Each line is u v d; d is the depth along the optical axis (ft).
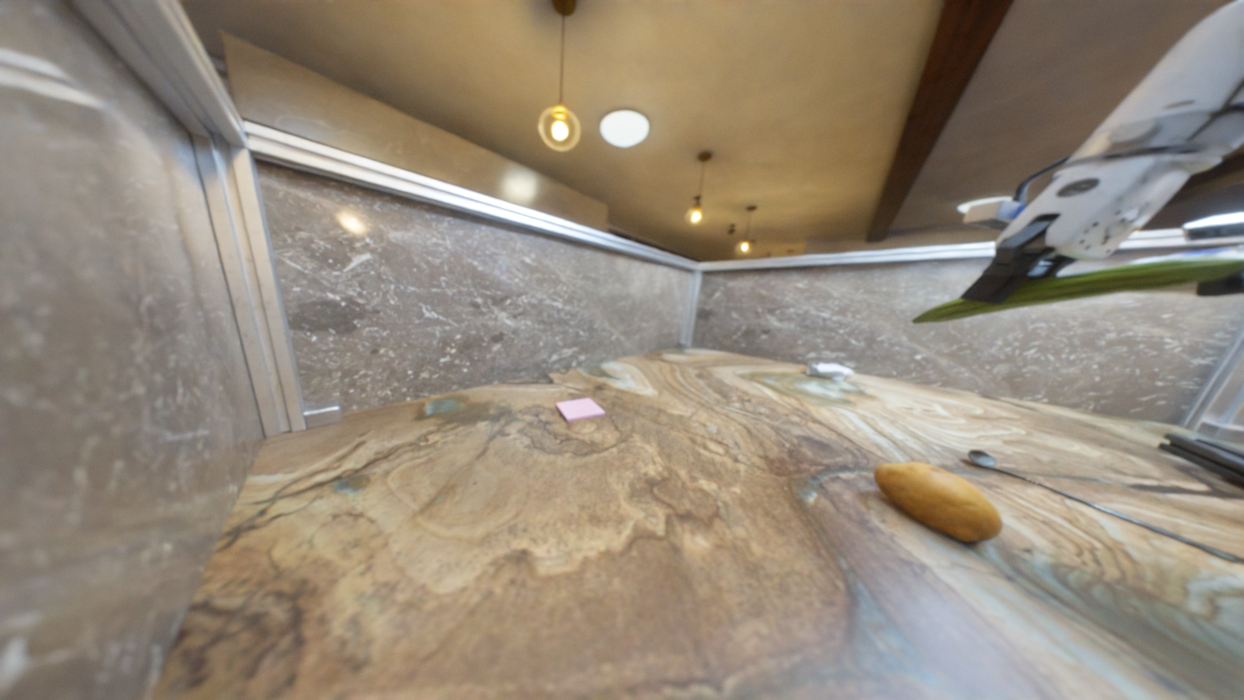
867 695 0.497
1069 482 1.179
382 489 0.960
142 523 0.501
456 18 3.793
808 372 2.908
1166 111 0.699
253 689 0.471
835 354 3.173
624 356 3.388
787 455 1.297
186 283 0.782
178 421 0.650
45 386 0.376
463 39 4.100
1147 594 0.705
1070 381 2.160
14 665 0.302
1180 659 0.571
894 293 2.785
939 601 0.665
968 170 7.162
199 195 0.959
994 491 1.096
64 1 0.511
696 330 4.376
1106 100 4.710
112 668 0.406
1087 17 3.438
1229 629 0.632
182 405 0.675
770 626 0.598
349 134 4.482
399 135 4.938
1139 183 0.728
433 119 6.019
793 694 0.494
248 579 0.647
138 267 0.596
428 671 0.503
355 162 1.265
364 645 0.536
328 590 0.631
